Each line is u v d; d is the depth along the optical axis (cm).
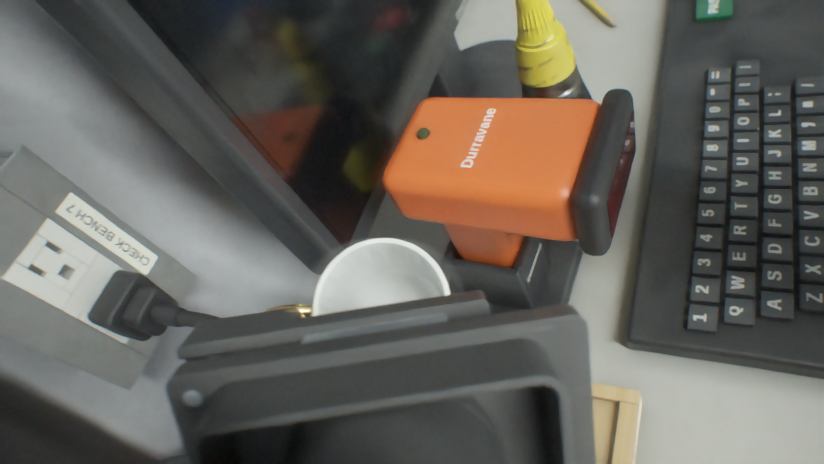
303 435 12.2
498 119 26.6
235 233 40.9
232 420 11.6
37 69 28.1
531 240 34.0
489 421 13.1
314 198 27.8
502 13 59.8
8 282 23.6
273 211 26.4
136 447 6.7
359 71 30.5
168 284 30.7
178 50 20.3
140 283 27.0
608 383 33.3
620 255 37.9
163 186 35.3
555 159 23.9
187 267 37.4
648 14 50.7
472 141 26.4
